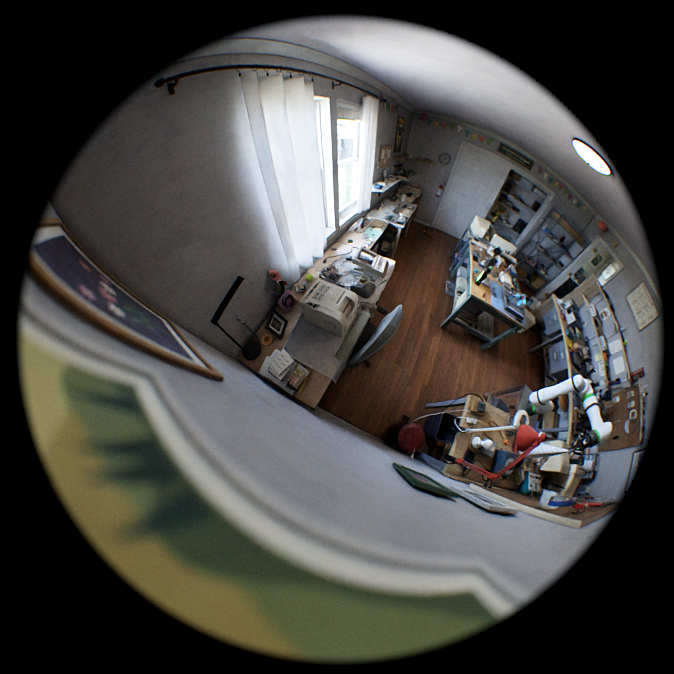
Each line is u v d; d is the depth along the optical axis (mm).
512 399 1589
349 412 1664
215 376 363
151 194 254
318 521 97
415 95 630
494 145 1055
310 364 1123
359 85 462
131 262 314
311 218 1067
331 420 1186
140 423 73
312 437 437
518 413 585
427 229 3160
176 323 614
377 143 1231
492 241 1726
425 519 174
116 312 156
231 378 513
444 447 1450
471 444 804
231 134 333
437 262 2640
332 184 1131
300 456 260
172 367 228
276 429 331
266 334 1220
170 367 221
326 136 753
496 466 681
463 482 688
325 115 595
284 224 863
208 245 601
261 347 1185
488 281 1460
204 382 295
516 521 156
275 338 1215
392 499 229
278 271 1176
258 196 680
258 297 1114
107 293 157
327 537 80
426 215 3022
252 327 1195
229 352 1063
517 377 1709
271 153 537
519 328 1281
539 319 1919
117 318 148
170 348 278
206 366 384
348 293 1073
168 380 181
